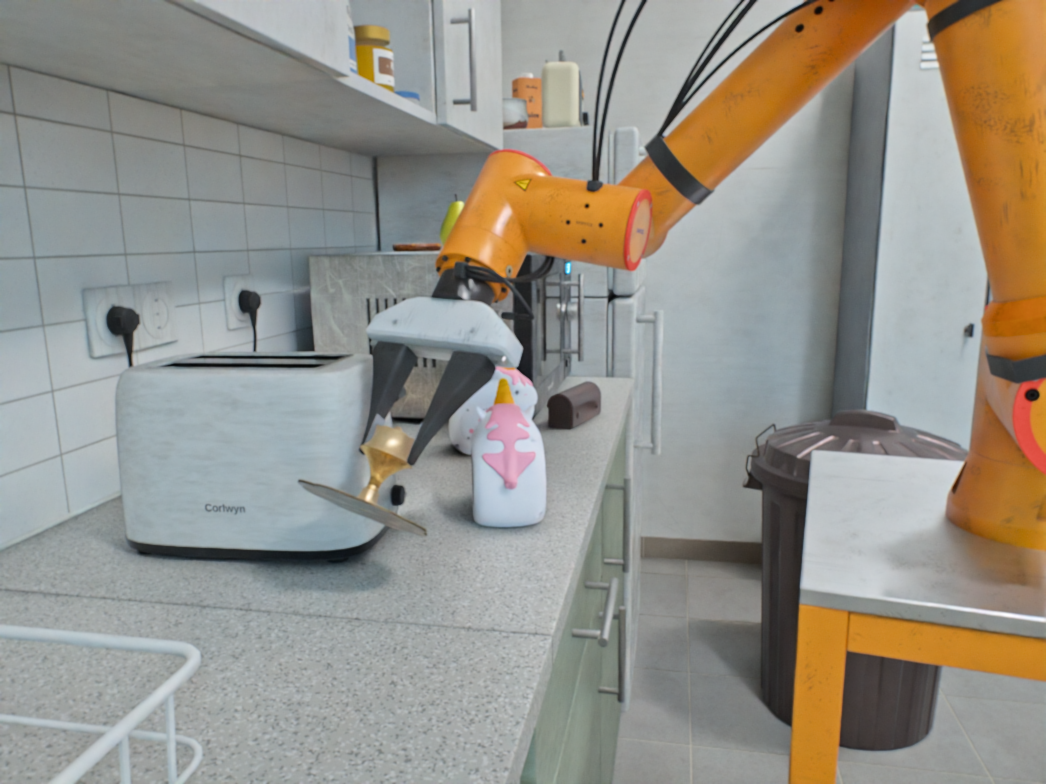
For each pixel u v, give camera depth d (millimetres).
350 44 1013
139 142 1037
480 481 855
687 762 1862
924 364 2265
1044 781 1780
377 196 1879
